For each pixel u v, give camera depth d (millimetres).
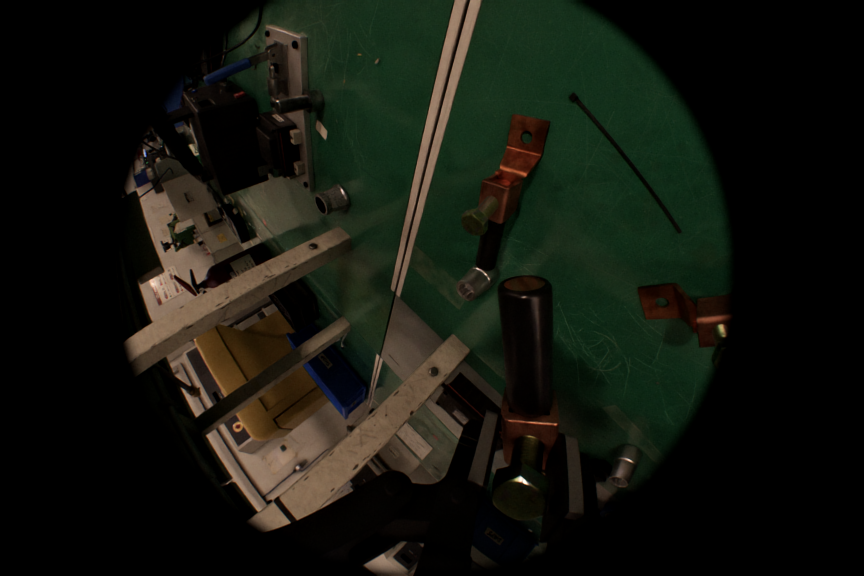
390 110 297
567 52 163
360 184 408
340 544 55
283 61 363
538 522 605
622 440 291
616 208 192
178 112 464
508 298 95
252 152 587
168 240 3834
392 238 420
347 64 304
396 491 70
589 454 345
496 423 103
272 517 240
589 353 271
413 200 344
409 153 310
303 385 1385
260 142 448
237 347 1377
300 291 918
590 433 325
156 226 3934
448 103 245
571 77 170
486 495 760
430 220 341
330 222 547
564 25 154
